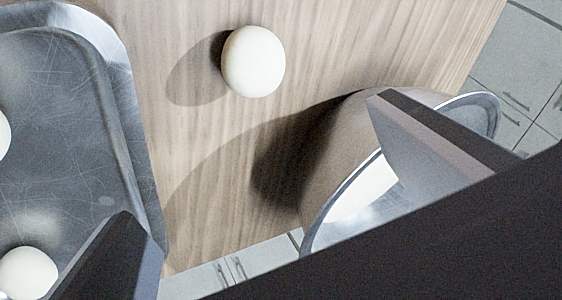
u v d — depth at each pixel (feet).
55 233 0.880
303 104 1.057
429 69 1.292
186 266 1.339
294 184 1.343
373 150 0.784
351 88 1.126
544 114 5.095
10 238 0.809
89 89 0.682
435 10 1.079
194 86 0.815
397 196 1.472
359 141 0.886
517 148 5.604
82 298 0.209
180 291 4.792
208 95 0.853
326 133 1.018
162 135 0.862
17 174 0.712
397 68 1.182
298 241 5.823
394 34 1.057
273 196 1.322
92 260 0.238
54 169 0.756
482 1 1.178
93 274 0.228
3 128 0.551
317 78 1.012
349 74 1.074
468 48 1.339
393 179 1.441
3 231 0.784
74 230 0.909
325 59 0.977
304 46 0.906
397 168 0.270
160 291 4.732
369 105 0.272
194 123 0.889
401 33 1.070
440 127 0.180
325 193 0.911
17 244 0.833
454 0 1.094
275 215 1.429
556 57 4.754
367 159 0.784
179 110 0.839
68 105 0.679
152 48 0.701
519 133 5.524
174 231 1.150
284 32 0.844
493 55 5.644
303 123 1.119
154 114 0.809
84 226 0.919
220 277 5.075
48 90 0.637
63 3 0.494
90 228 0.936
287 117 1.059
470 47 1.342
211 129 0.933
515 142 5.616
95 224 0.936
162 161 0.919
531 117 5.291
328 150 0.955
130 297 0.254
